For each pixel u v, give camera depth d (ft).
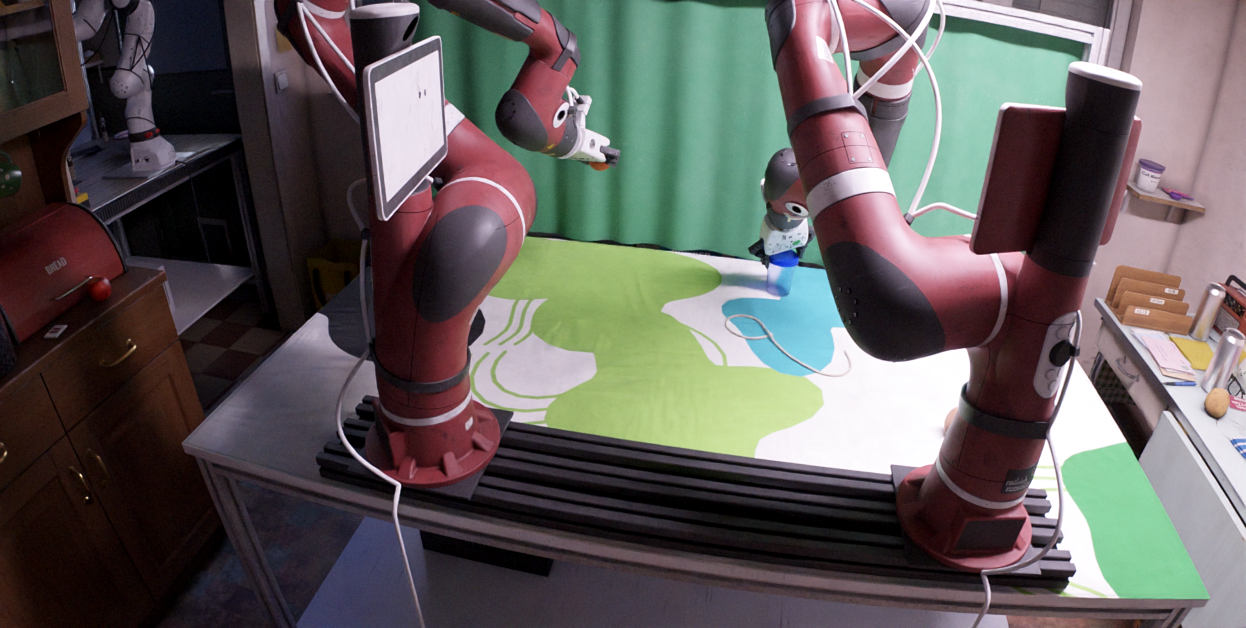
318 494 3.332
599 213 5.703
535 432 3.418
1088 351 7.983
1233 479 3.479
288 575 5.835
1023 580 2.604
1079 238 2.023
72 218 4.586
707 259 5.529
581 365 4.172
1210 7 5.599
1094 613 2.612
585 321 4.632
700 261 5.493
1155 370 4.674
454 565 5.188
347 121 8.846
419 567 5.147
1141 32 6.017
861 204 2.350
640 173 5.464
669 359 4.246
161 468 5.135
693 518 2.910
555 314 4.707
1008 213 2.093
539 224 5.914
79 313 4.335
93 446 4.355
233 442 3.415
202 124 9.425
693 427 3.670
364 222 9.569
